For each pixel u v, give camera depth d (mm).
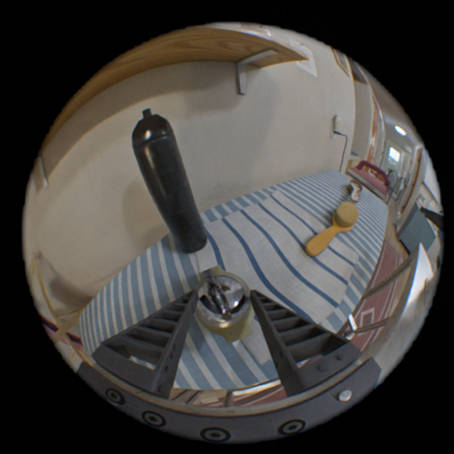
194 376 98
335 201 323
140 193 246
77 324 270
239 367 110
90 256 233
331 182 410
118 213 238
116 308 159
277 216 291
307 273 193
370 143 754
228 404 230
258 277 200
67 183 101
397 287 582
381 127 795
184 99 157
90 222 195
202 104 181
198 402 337
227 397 310
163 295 187
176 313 75
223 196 378
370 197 345
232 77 147
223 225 284
